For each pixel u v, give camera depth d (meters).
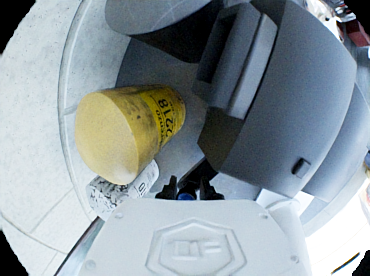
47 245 0.099
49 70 0.071
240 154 0.067
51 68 0.073
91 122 0.076
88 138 0.080
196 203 0.075
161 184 0.295
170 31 0.059
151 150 0.115
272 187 0.070
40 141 0.098
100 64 0.156
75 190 0.229
